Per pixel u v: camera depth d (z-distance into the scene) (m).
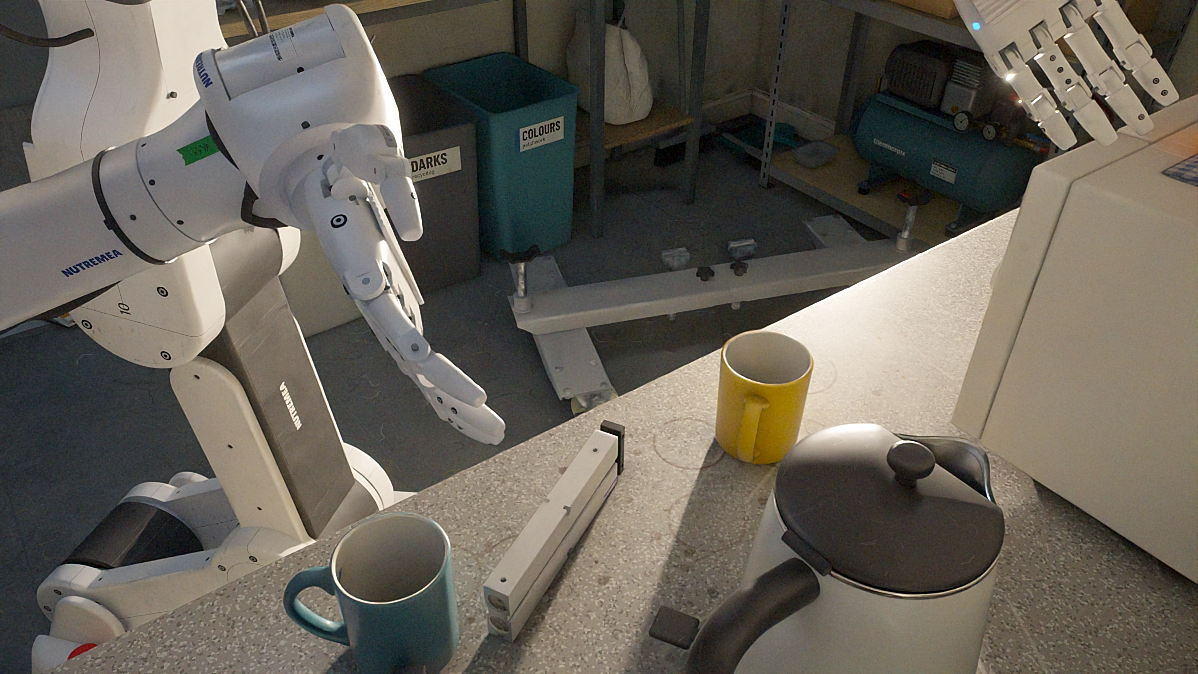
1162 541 0.703
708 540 0.739
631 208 3.076
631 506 0.768
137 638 0.664
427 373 0.393
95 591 1.234
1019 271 0.719
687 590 0.699
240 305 0.949
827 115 3.415
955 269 1.074
